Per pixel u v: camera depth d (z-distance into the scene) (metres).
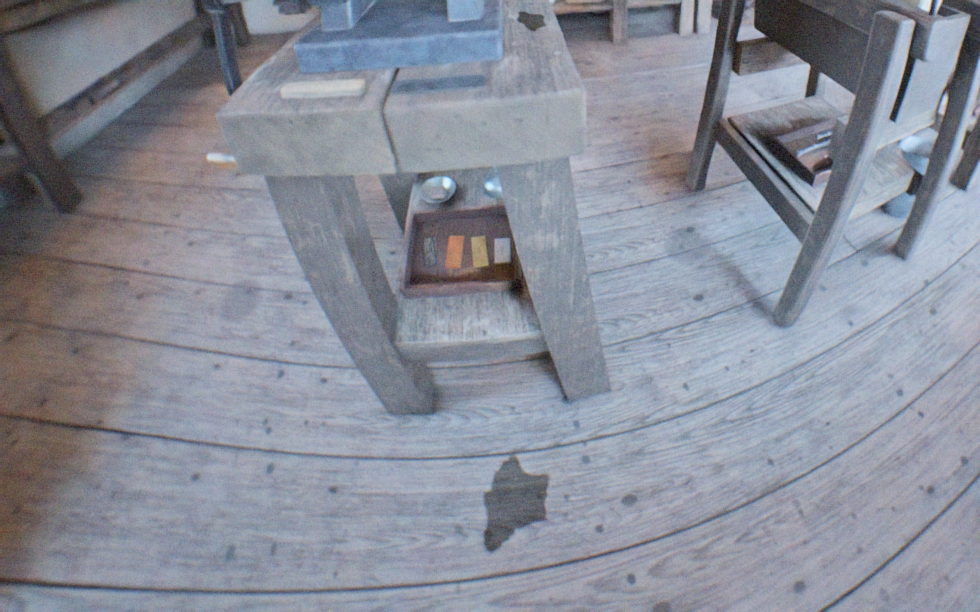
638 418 0.543
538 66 0.474
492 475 0.401
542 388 0.597
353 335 0.424
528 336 0.526
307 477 0.296
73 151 0.737
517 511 0.343
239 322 0.532
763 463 0.428
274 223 0.861
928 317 0.660
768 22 1.039
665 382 0.621
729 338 0.717
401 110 0.372
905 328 0.652
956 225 0.920
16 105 0.427
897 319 0.682
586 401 0.576
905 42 0.537
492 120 0.404
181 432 0.259
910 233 0.822
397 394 0.463
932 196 0.766
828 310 0.753
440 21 0.491
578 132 0.439
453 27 0.474
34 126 0.474
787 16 0.956
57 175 0.518
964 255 0.816
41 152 0.480
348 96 0.377
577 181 1.242
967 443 0.346
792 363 0.634
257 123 0.323
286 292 0.666
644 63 2.076
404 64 0.447
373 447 0.395
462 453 0.432
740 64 1.020
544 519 0.335
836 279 0.837
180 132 1.098
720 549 0.285
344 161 0.366
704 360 0.668
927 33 0.523
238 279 0.639
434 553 0.248
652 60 2.110
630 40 2.352
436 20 0.494
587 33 2.440
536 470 0.424
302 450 0.337
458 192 0.828
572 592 0.225
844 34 0.771
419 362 0.491
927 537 0.225
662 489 0.398
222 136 1.160
